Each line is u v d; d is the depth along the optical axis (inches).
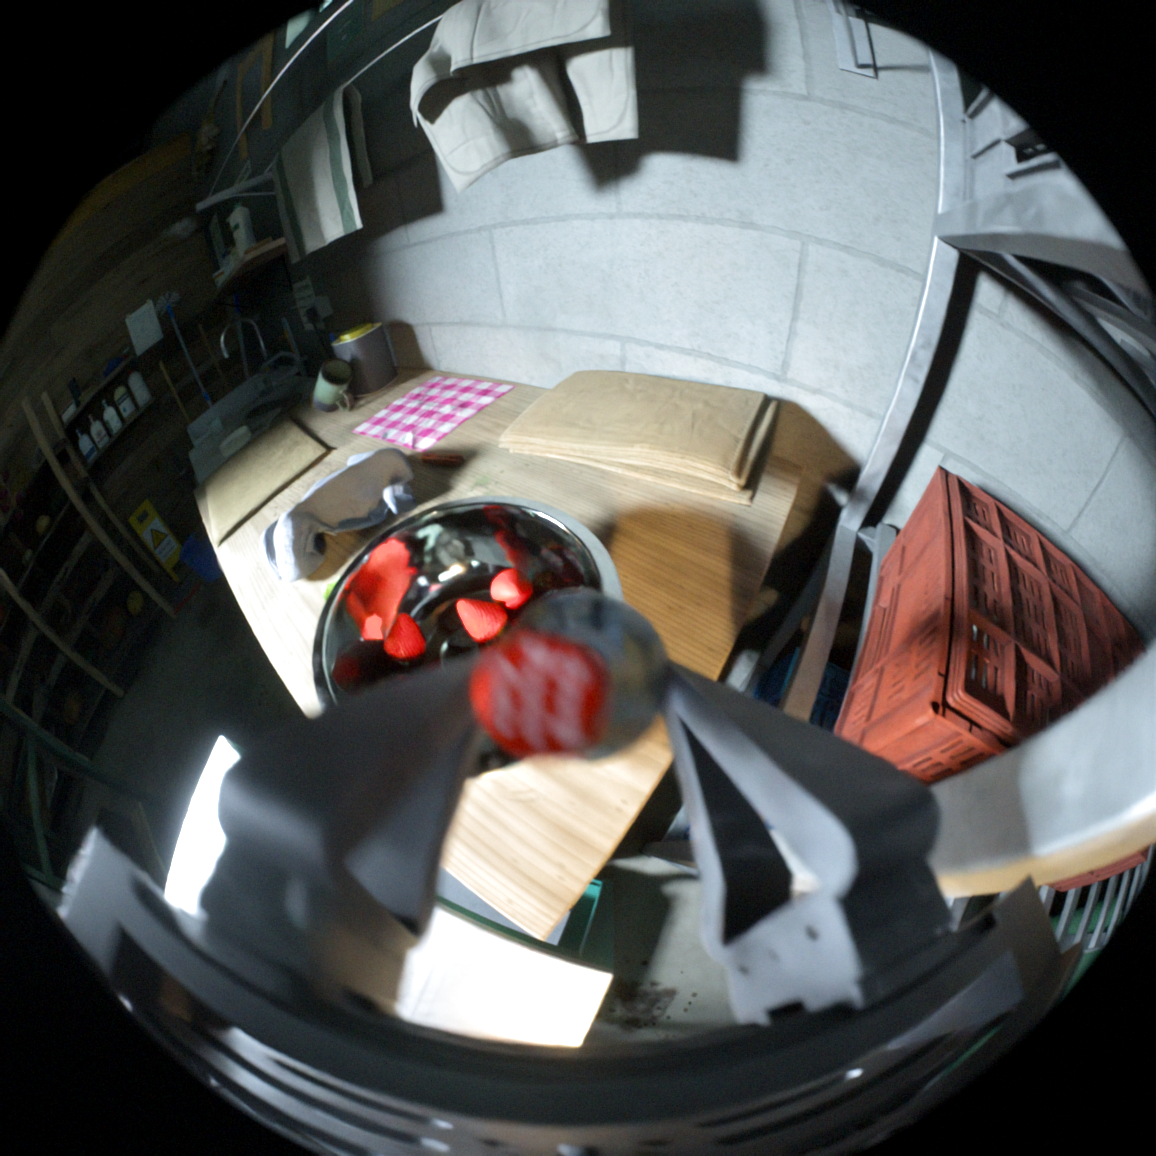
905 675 9.13
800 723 2.49
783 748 2.15
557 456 17.23
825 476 19.90
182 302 40.95
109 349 28.05
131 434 44.82
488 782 11.42
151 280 28.87
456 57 4.51
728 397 17.02
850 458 18.11
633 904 32.87
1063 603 7.16
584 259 18.19
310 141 9.95
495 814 10.76
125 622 50.00
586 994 6.93
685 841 16.55
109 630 44.41
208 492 24.40
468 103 7.54
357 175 13.70
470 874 9.53
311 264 29.19
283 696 49.29
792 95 5.39
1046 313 5.21
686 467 14.41
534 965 7.58
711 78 6.25
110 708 43.49
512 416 24.95
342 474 17.71
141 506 53.89
